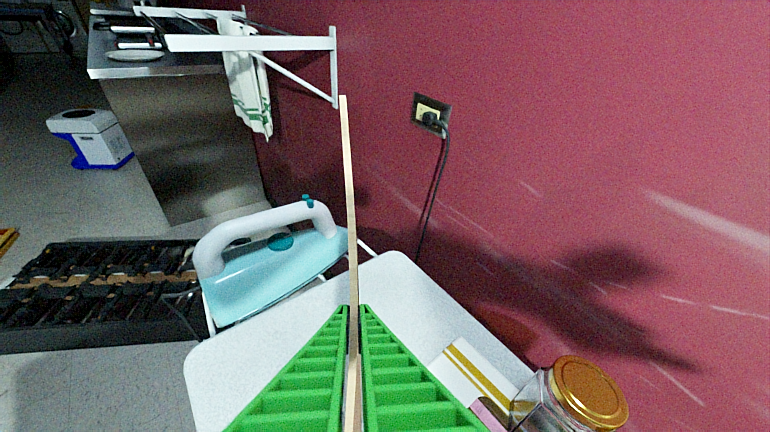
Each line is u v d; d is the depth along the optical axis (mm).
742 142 299
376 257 552
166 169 1664
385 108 735
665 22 314
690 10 298
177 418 1047
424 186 715
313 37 771
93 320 1153
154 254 1476
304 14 894
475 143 557
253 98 998
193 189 1810
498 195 554
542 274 535
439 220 712
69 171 2255
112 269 1366
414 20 575
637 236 398
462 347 417
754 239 315
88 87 3887
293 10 940
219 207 1973
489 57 480
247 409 62
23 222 1773
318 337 102
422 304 472
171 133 1589
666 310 400
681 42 310
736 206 317
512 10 429
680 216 356
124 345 1232
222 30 1018
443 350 411
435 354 407
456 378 382
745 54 280
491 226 592
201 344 392
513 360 409
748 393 360
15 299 1211
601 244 438
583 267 471
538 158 471
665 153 348
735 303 343
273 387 71
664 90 331
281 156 1553
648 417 467
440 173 615
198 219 1927
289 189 1636
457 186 629
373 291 485
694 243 354
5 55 4848
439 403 65
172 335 1238
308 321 431
